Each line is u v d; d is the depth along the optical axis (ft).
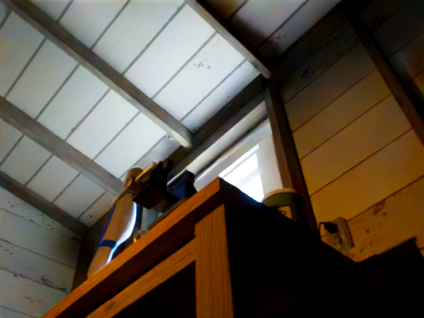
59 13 7.070
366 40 5.614
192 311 3.749
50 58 7.561
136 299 3.196
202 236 2.783
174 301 3.625
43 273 8.854
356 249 4.556
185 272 2.971
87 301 3.577
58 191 9.419
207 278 2.535
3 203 9.139
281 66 7.123
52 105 8.130
